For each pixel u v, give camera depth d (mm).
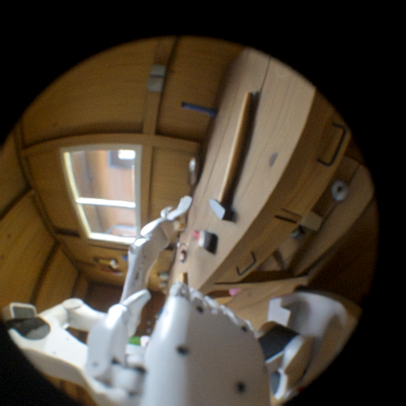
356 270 262
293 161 115
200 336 51
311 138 85
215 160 386
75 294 1392
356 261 272
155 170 720
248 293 962
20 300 468
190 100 435
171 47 183
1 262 342
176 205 913
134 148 593
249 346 54
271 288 732
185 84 369
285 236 292
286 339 246
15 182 435
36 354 91
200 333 53
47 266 904
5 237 400
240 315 1253
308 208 220
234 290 1010
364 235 234
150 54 219
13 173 387
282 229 272
